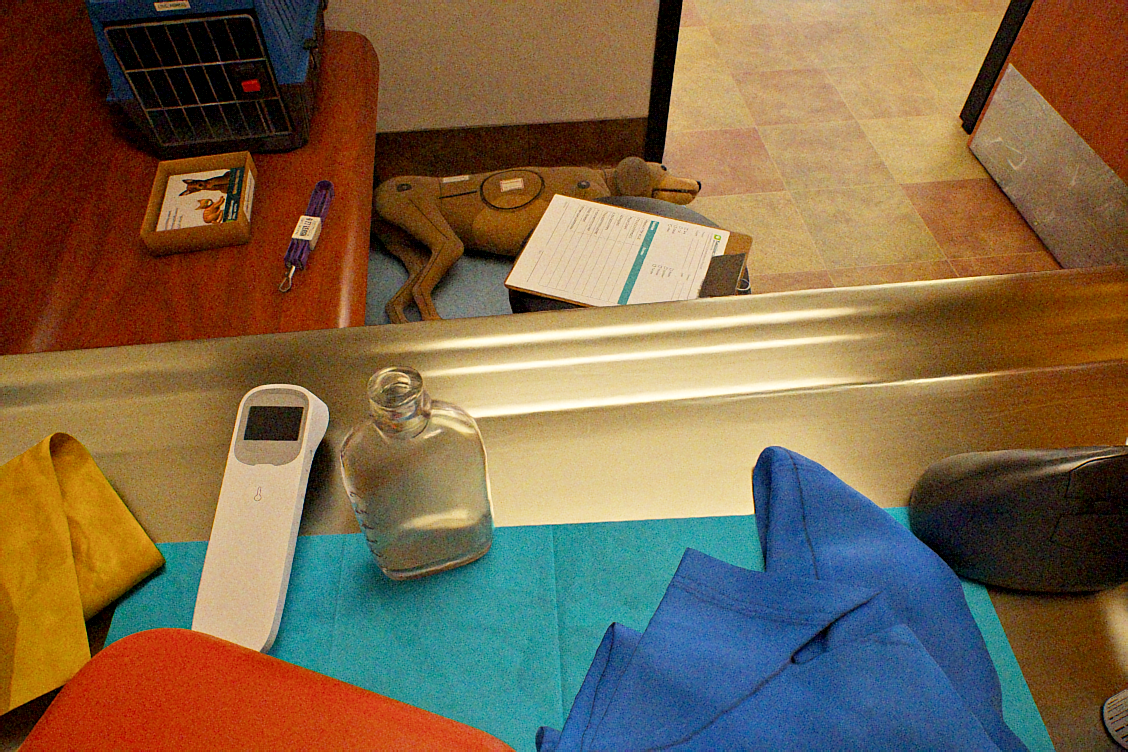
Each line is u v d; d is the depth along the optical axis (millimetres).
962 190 2051
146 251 1223
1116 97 1646
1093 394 456
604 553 388
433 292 1759
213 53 1593
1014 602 374
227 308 1131
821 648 344
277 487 368
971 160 2138
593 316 478
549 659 354
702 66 2449
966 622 343
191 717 259
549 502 407
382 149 1978
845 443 432
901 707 309
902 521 401
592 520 400
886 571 355
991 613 370
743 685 332
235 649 278
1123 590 378
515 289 1083
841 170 2104
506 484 413
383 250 1850
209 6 1174
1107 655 358
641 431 436
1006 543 362
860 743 304
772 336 479
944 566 366
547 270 1106
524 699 343
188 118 1299
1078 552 358
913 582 350
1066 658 356
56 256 1129
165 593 373
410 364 461
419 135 1960
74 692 265
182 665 270
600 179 1792
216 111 1452
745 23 2633
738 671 336
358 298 1196
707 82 2388
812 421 442
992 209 2001
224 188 1273
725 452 428
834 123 2249
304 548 388
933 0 2754
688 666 340
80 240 1181
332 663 352
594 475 418
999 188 2058
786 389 460
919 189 2053
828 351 475
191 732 256
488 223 1720
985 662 331
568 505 406
